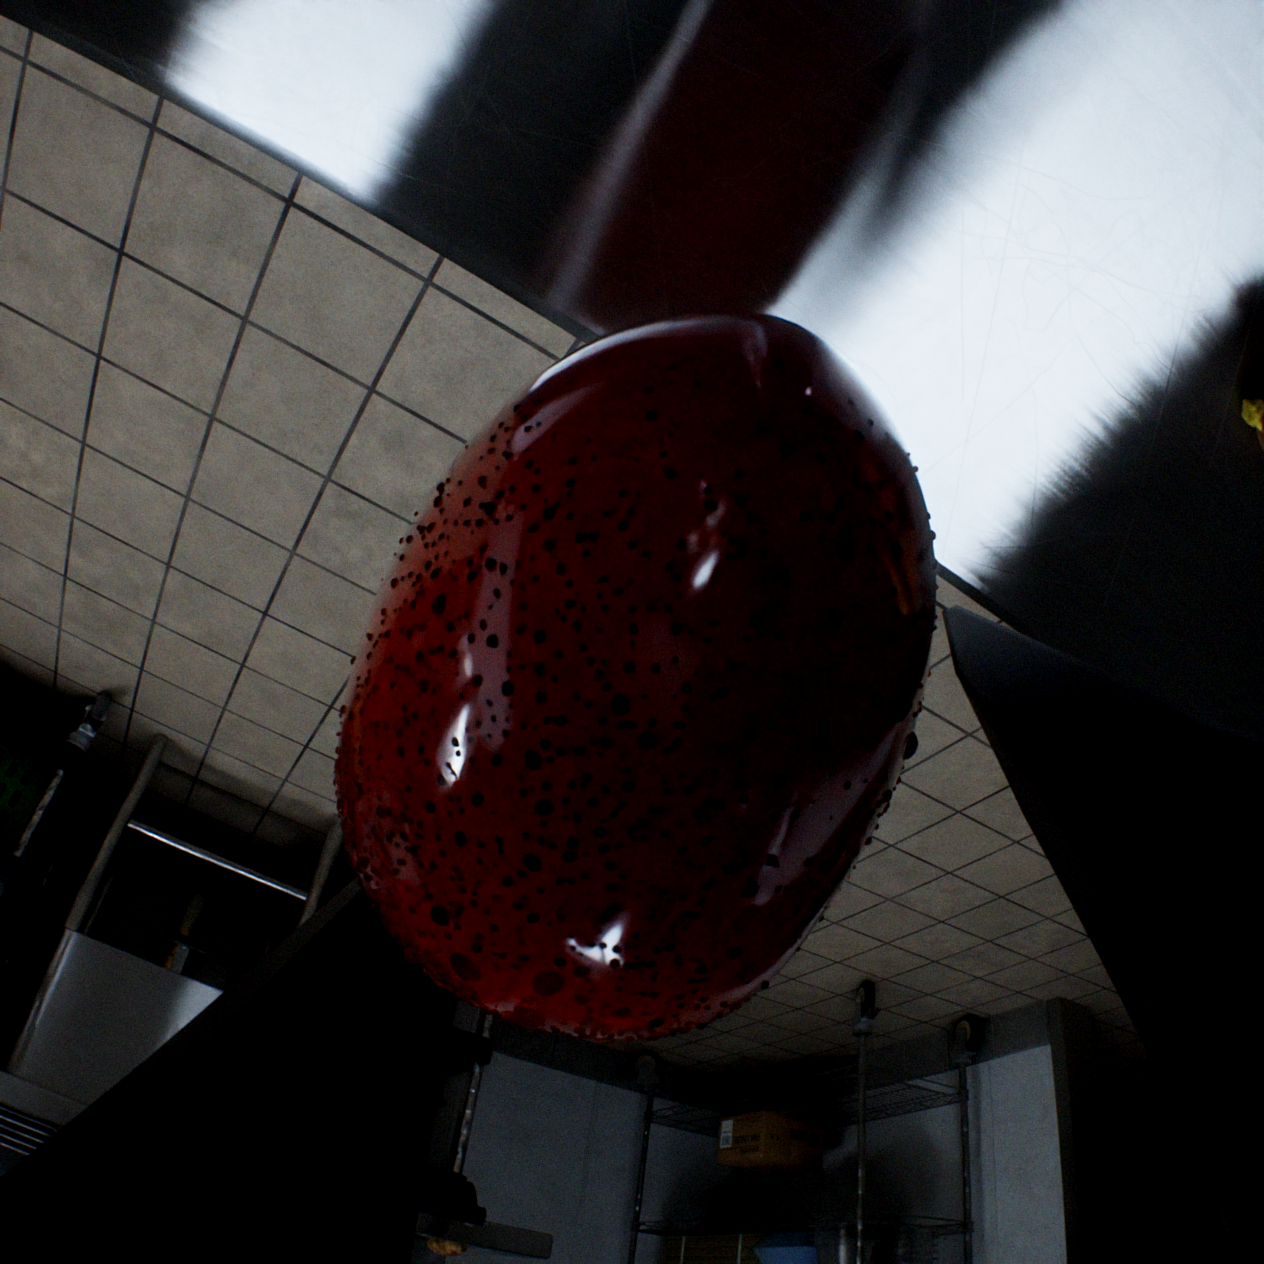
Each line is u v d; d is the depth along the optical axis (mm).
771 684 58
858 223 119
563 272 129
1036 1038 2662
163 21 102
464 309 1121
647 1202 3248
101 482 1415
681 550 56
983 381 135
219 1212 64
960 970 2567
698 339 62
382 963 89
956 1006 2806
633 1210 3198
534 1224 2960
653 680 56
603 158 115
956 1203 2588
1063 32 95
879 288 126
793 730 60
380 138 115
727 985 70
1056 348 129
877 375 137
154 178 997
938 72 101
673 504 56
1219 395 130
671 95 108
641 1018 69
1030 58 98
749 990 74
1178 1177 5270
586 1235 3040
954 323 128
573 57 105
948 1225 2496
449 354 1175
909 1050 3089
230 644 1723
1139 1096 3633
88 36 103
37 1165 60
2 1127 1405
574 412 61
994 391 136
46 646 1816
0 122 929
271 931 2441
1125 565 160
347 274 1093
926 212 116
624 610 56
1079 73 98
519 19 102
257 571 1548
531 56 105
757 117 109
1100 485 147
